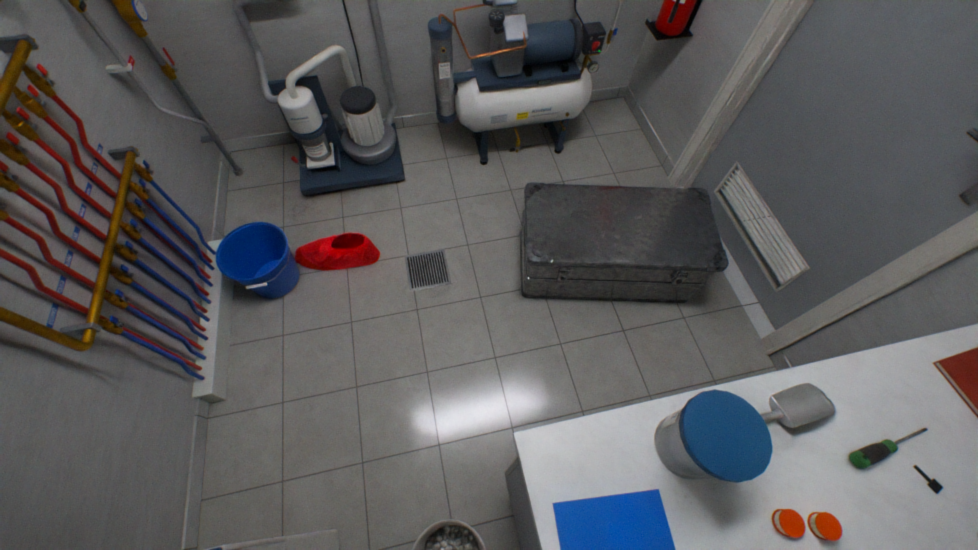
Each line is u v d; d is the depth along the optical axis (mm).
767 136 1777
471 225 2188
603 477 848
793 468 863
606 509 808
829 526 793
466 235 2157
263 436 1677
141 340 1319
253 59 1996
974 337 1010
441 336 1893
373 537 1521
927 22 1185
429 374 1809
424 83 2304
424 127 2524
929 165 1241
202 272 1836
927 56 1199
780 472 859
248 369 1805
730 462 706
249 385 1772
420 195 2276
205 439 1659
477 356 1852
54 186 1111
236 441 1666
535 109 2093
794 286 1782
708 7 1864
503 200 2270
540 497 829
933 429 905
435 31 1753
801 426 903
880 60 1316
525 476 846
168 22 1789
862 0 1334
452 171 2362
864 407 925
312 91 1980
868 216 1436
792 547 797
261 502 1567
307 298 1970
